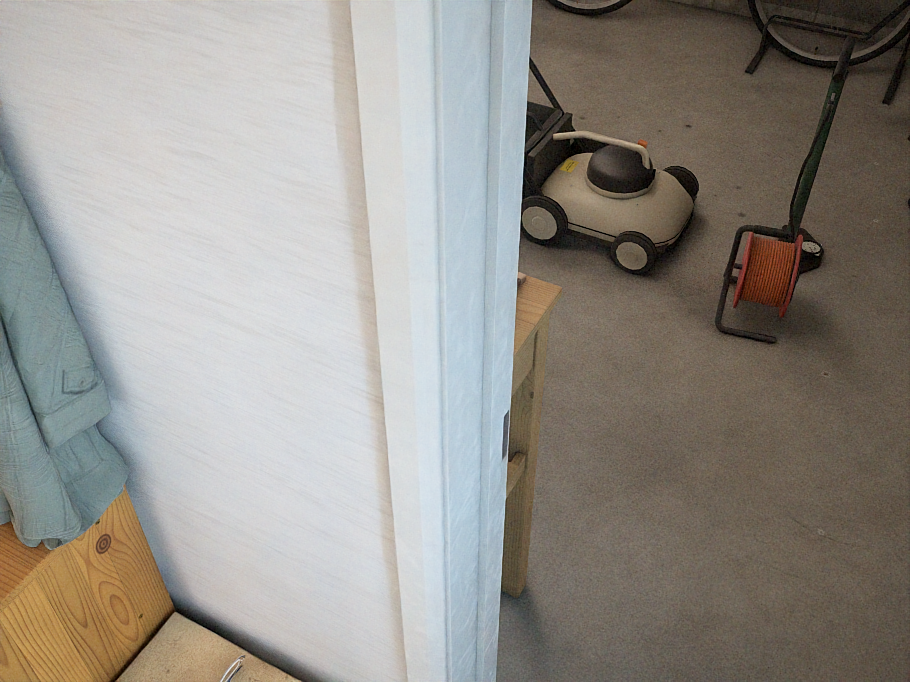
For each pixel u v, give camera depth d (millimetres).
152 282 1016
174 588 1601
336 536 1179
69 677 1404
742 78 3769
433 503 994
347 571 1226
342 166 761
